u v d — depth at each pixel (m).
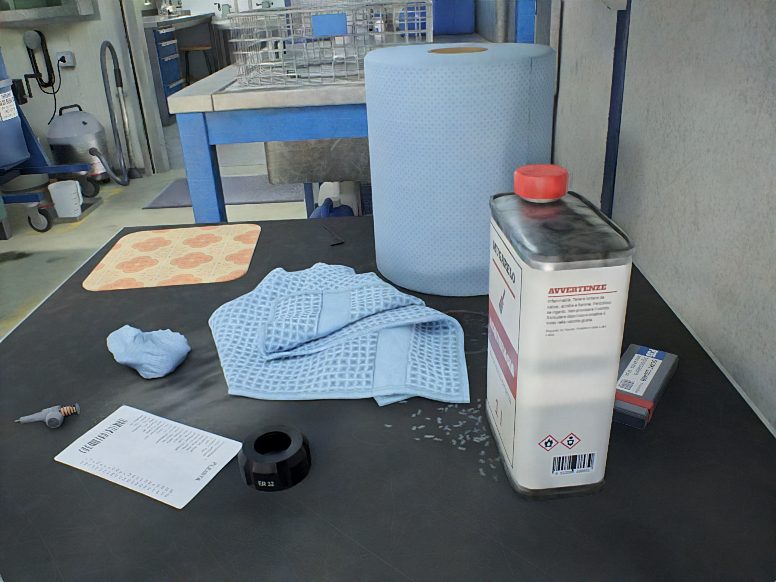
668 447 0.456
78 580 0.374
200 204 1.198
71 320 0.684
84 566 0.384
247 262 0.800
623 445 0.461
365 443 0.479
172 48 5.799
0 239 3.198
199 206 1.199
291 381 0.551
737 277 0.527
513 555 0.378
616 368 0.382
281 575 0.373
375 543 0.392
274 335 0.568
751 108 0.492
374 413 0.511
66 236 3.200
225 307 0.635
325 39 2.068
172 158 4.587
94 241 3.111
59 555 0.392
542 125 0.643
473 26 2.012
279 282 0.662
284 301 0.633
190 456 0.471
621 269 0.350
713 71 0.550
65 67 3.943
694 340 0.586
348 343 0.568
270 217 3.295
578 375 0.378
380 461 0.460
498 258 0.419
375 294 0.624
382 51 0.690
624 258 0.348
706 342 0.589
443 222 0.653
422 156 0.630
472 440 0.476
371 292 0.629
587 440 0.400
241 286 0.741
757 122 0.484
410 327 0.594
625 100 0.778
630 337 0.597
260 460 0.432
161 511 0.424
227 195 3.668
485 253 0.666
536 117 0.631
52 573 0.380
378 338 0.569
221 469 0.460
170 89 5.724
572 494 0.418
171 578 0.374
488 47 0.687
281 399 0.531
